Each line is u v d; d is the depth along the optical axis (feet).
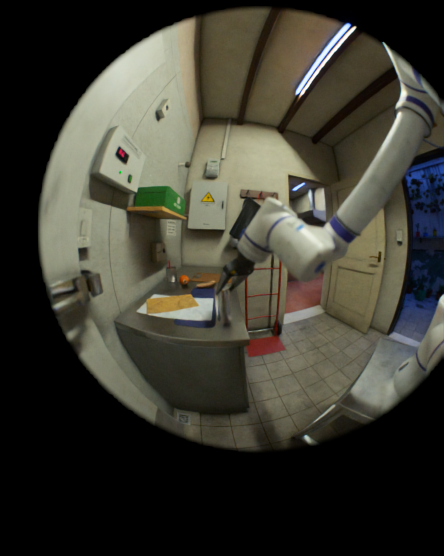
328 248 0.697
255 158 4.934
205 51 1.138
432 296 2.553
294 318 5.374
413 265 4.857
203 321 1.322
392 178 0.564
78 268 0.307
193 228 3.920
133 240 1.507
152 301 1.445
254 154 4.932
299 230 0.823
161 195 1.580
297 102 3.354
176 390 0.704
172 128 2.153
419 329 1.497
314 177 5.660
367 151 4.027
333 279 5.492
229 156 4.659
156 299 1.540
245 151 4.837
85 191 0.470
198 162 4.332
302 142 5.638
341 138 5.274
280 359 2.860
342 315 4.506
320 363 2.405
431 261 3.395
